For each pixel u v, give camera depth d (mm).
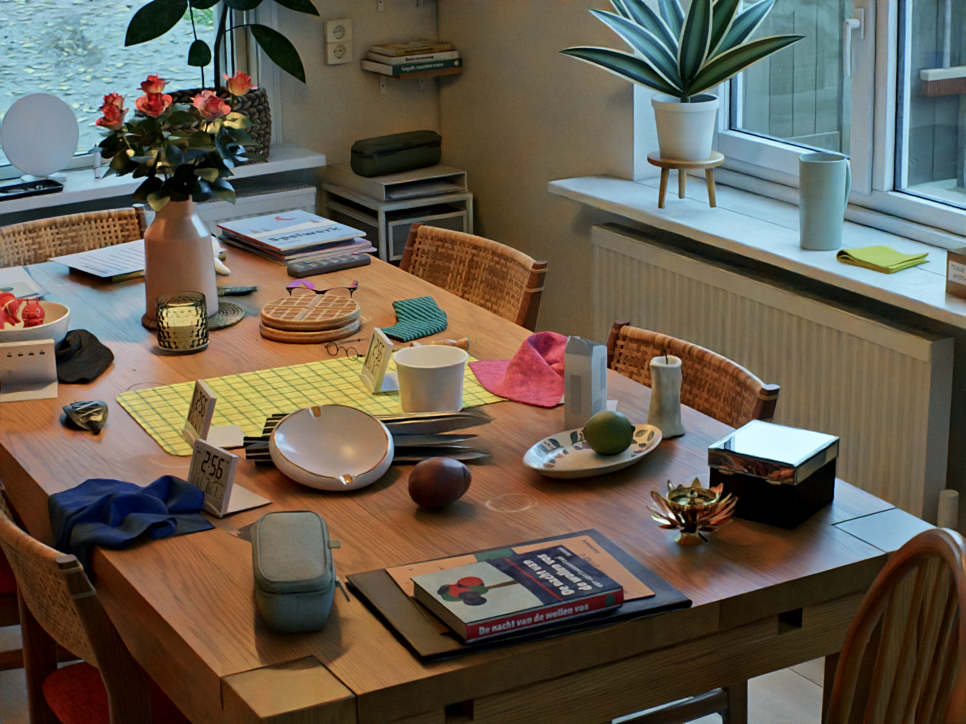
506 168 5479
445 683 2166
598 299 4949
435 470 2591
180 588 2388
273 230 4002
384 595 2334
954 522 4011
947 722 1890
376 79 5611
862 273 4077
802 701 3686
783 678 3782
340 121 5584
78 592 2386
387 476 2749
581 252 5230
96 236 4211
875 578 2260
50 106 5094
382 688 2127
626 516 2591
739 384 3059
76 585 2383
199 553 2493
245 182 5475
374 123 5644
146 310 3503
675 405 2868
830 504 2615
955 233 4275
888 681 2518
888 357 4045
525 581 2293
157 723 2672
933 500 4050
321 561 2287
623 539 2516
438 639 2215
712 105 4535
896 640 2504
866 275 4061
